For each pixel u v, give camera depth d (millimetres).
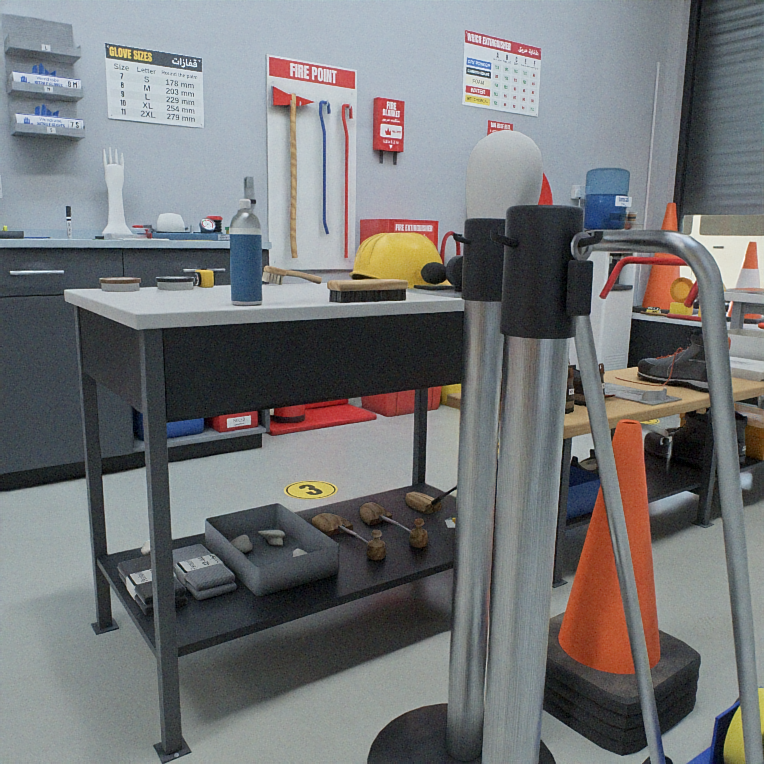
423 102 3797
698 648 1605
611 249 692
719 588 1890
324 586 1482
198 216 3202
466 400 1071
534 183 1527
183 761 1231
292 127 3326
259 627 1340
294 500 2480
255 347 1205
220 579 1436
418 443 2099
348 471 2800
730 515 722
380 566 1578
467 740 1177
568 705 1334
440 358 1449
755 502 2531
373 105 3622
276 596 1437
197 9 3038
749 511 2444
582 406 1984
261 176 3342
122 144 2960
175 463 2859
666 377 2301
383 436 3307
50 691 1413
